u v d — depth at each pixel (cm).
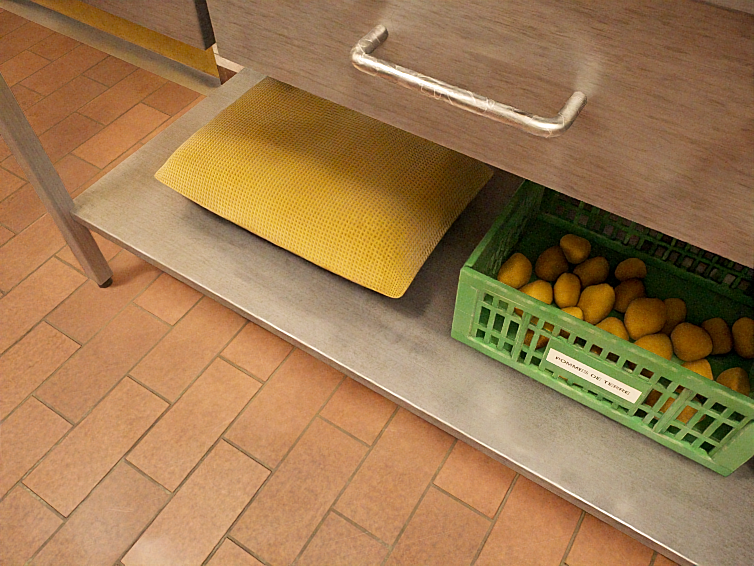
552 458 82.0
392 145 100.0
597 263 94.8
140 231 106.9
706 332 87.6
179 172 103.3
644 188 39.3
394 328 94.5
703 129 34.5
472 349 92.2
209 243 105.1
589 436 83.8
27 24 187.8
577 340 89.8
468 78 40.8
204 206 102.5
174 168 103.8
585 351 77.8
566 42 35.4
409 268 92.4
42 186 103.4
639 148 37.5
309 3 43.8
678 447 80.2
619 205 41.2
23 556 95.8
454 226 107.1
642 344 85.9
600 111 37.2
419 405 86.7
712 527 76.5
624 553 95.5
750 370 88.2
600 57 34.9
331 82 48.1
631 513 77.6
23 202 142.2
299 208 94.2
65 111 162.2
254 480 102.8
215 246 104.7
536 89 38.6
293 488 101.9
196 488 102.1
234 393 112.5
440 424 86.0
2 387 113.5
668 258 102.4
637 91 35.1
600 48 34.6
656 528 76.5
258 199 96.7
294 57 48.4
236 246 104.7
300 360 116.5
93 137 155.8
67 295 126.1
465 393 87.8
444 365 90.6
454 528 97.9
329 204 93.2
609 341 73.3
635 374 75.6
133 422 109.2
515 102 40.1
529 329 89.2
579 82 36.7
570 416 85.6
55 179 104.9
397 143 100.6
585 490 79.4
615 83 35.5
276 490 101.8
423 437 107.1
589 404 84.5
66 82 169.9
